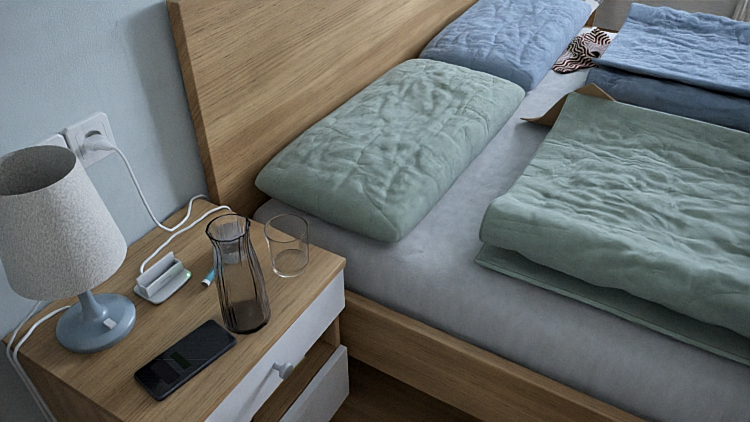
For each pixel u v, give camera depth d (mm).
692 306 975
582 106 1465
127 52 1015
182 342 947
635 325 1070
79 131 970
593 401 1051
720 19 1901
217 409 891
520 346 1122
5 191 843
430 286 1181
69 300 1033
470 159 1407
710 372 990
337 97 1589
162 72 1096
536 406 1113
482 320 1145
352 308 1253
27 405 1069
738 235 1109
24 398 1058
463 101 1491
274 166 1307
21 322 955
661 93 1591
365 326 1265
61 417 1071
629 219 1159
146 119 1098
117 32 985
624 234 1079
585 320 1082
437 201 1300
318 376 1217
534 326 1096
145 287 1034
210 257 1120
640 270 1003
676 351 1021
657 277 992
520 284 1156
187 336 956
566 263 1057
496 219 1104
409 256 1223
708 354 1017
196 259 1116
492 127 1479
